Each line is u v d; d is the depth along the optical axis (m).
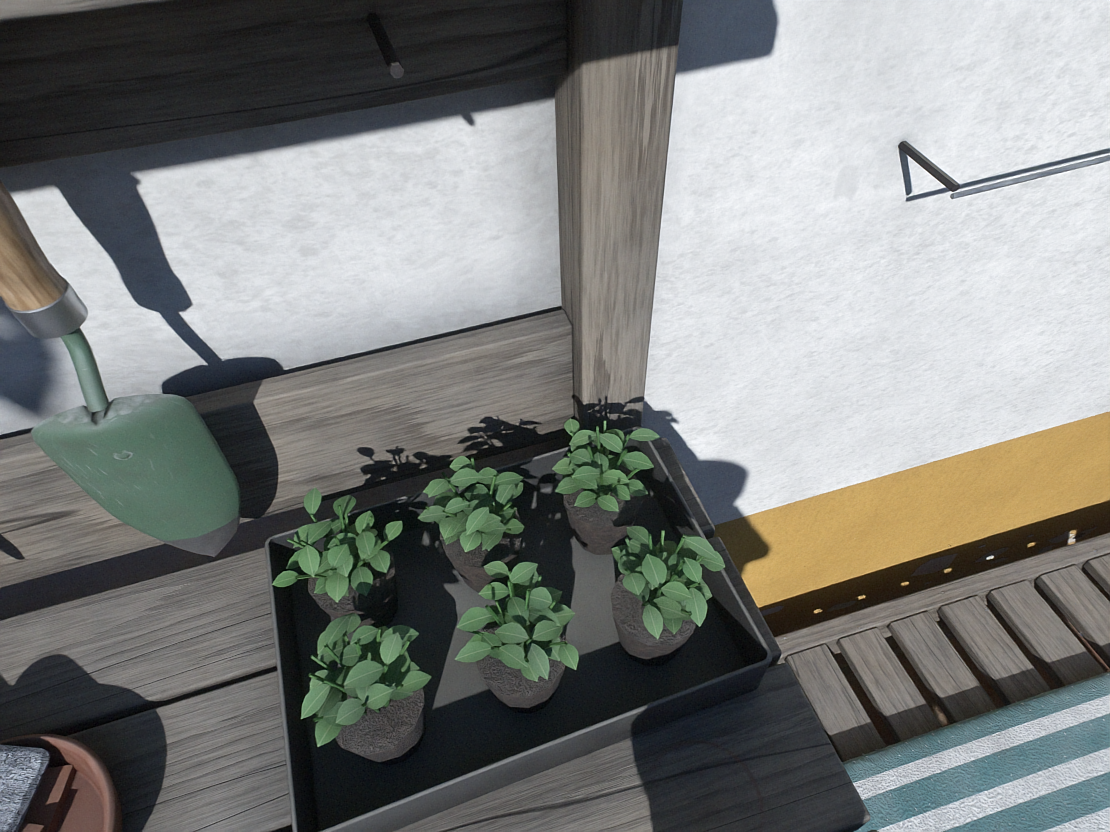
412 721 0.398
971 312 0.705
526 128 0.427
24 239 0.319
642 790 0.422
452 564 0.514
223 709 0.460
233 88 0.327
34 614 0.508
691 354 0.625
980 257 0.646
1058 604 1.074
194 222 0.409
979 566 1.296
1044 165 0.584
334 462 0.527
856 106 0.487
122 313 0.438
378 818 0.384
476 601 0.495
